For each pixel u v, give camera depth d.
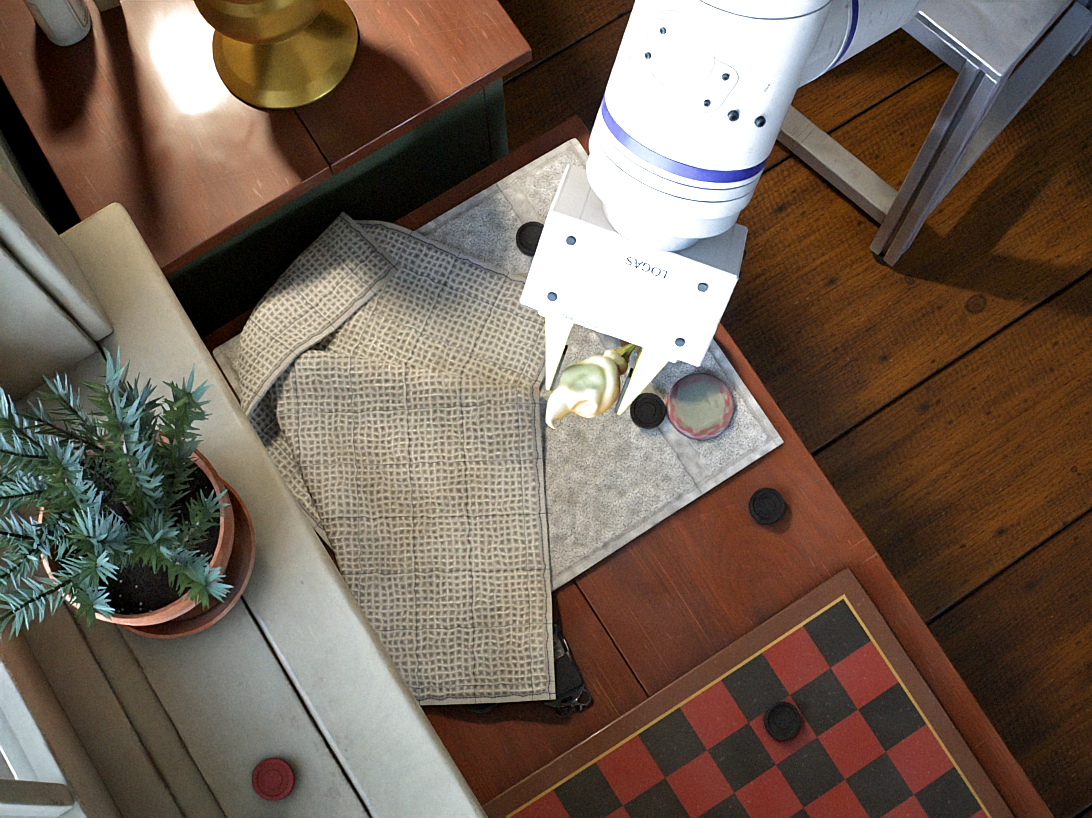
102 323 1.169
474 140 1.493
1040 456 2.067
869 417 2.094
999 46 1.564
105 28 1.349
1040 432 2.075
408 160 1.446
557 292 0.959
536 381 1.344
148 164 1.317
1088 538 2.040
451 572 1.299
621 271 0.939
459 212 1.385
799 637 1.282
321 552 1.154
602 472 1.327
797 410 2.085
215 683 1.130
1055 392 2.088
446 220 1.383
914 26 1.606
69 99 1.333
